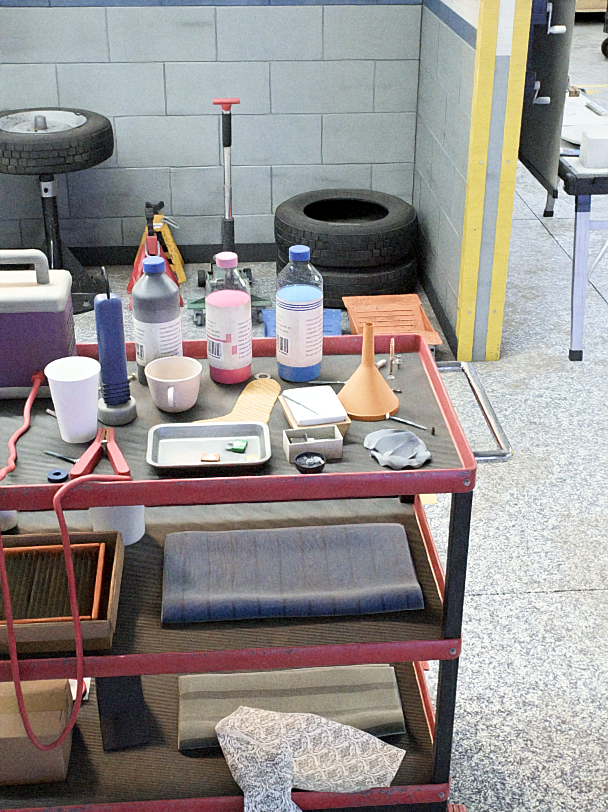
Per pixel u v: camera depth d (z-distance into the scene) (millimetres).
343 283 4510
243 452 1858
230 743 2154
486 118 3757
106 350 1893
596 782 2359
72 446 1882
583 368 4125
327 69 4728
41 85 4664
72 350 2047
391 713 2225
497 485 3402
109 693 2231
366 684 2331
